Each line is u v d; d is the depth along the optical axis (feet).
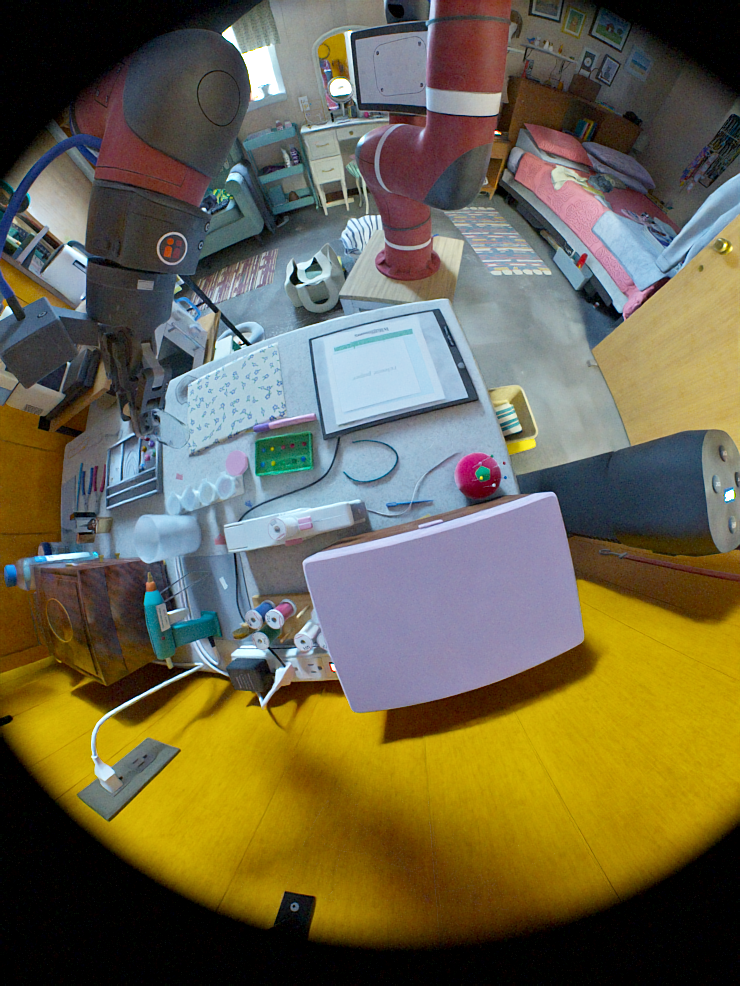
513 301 4.227
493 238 4.713
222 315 2.561
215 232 3.700
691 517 0.467
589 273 3.808
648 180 2.850
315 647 0.851
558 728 0.400
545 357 3.951
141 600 0.703
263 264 4.499
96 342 0.301
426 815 0.241
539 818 0.172
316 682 0.858
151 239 0.228
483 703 0.601
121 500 0.985
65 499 0.968
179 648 0.837
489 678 0.527
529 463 3.544
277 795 0.278
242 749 0.423
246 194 3.254
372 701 0.511
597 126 2.501
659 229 2.645
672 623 0.543
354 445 1.085
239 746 0.433
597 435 3.657
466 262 4.461
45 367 0.181
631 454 0.760
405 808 0.266
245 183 3.130
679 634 0.477
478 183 0.798
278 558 0.976
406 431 1.100
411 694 0.518
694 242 1.385
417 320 1.201
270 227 4.639
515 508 0.631
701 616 0.474
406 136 0.661
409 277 1.866
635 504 0.701
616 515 0.799
